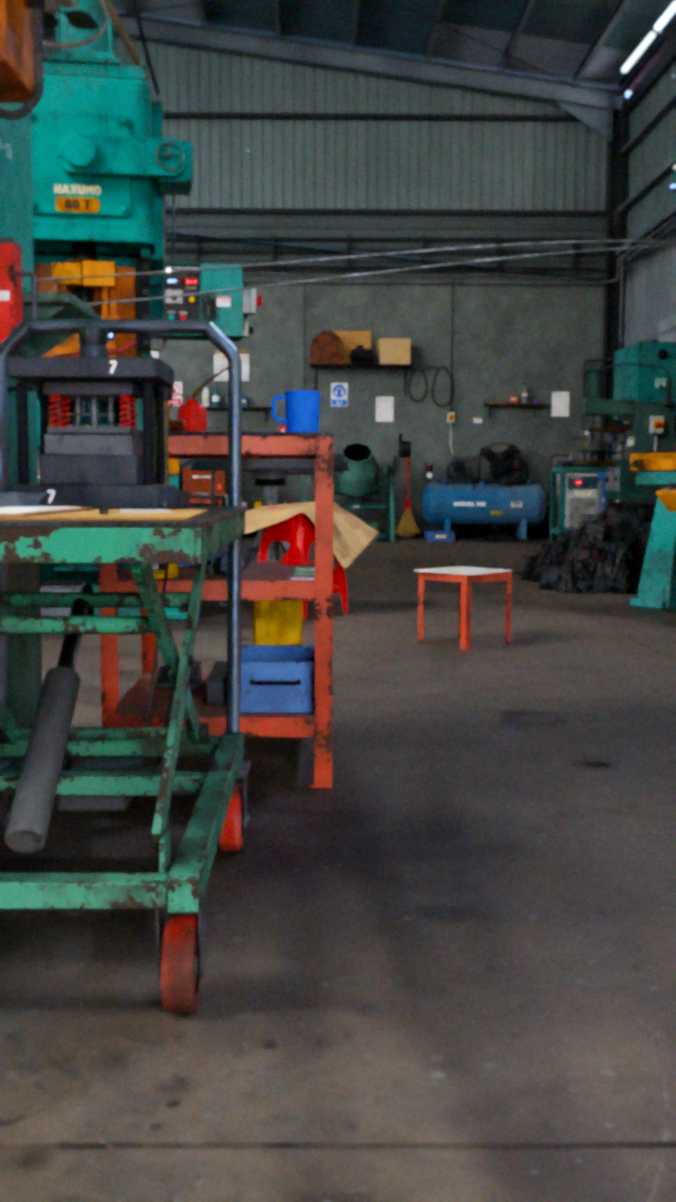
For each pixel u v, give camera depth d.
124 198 5.769
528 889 2.028
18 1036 1.486
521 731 3.305
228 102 14.101
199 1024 1.521
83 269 5.788
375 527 13.400
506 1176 1.191
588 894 2.005
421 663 4.524
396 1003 1.584
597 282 14.214
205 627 5.595
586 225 14.265
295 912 1.916
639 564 7.404
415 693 3.887
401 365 14.060
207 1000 1.591
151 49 14.046
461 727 3.355
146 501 1.964
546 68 13.855
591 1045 1.469
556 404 14.394
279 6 13.198
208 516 1.594
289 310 14.253
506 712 3.575
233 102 14.116
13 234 2.707
